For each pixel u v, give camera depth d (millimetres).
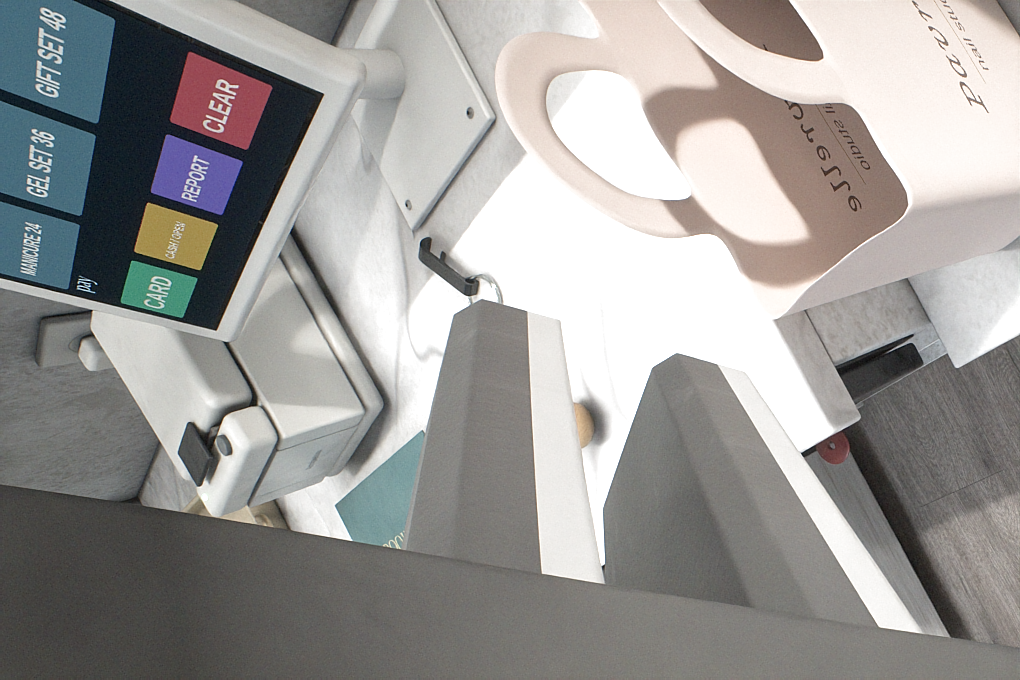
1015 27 473
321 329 661
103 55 336
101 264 445
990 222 430
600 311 520
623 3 368
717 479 62
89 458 955
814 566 53
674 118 365
